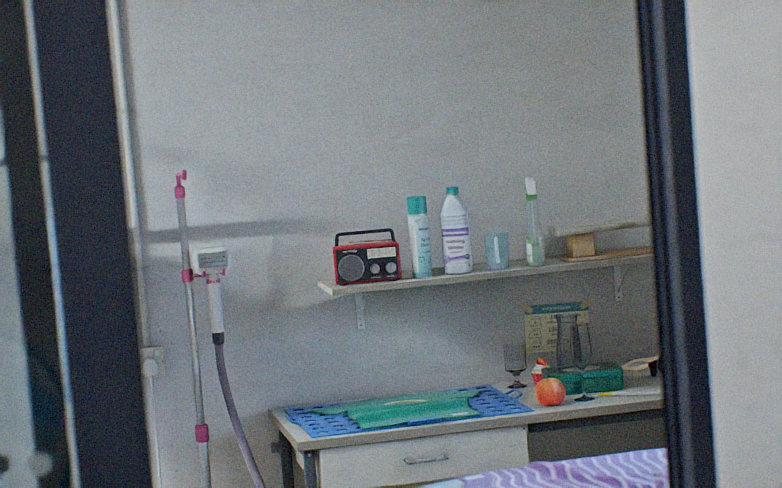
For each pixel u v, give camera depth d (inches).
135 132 238.23
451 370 248.23
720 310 126.85
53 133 118.32
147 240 239.59
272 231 242.42
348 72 242.57
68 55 118.11
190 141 239.58
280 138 241.64
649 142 129.17
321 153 242.77
